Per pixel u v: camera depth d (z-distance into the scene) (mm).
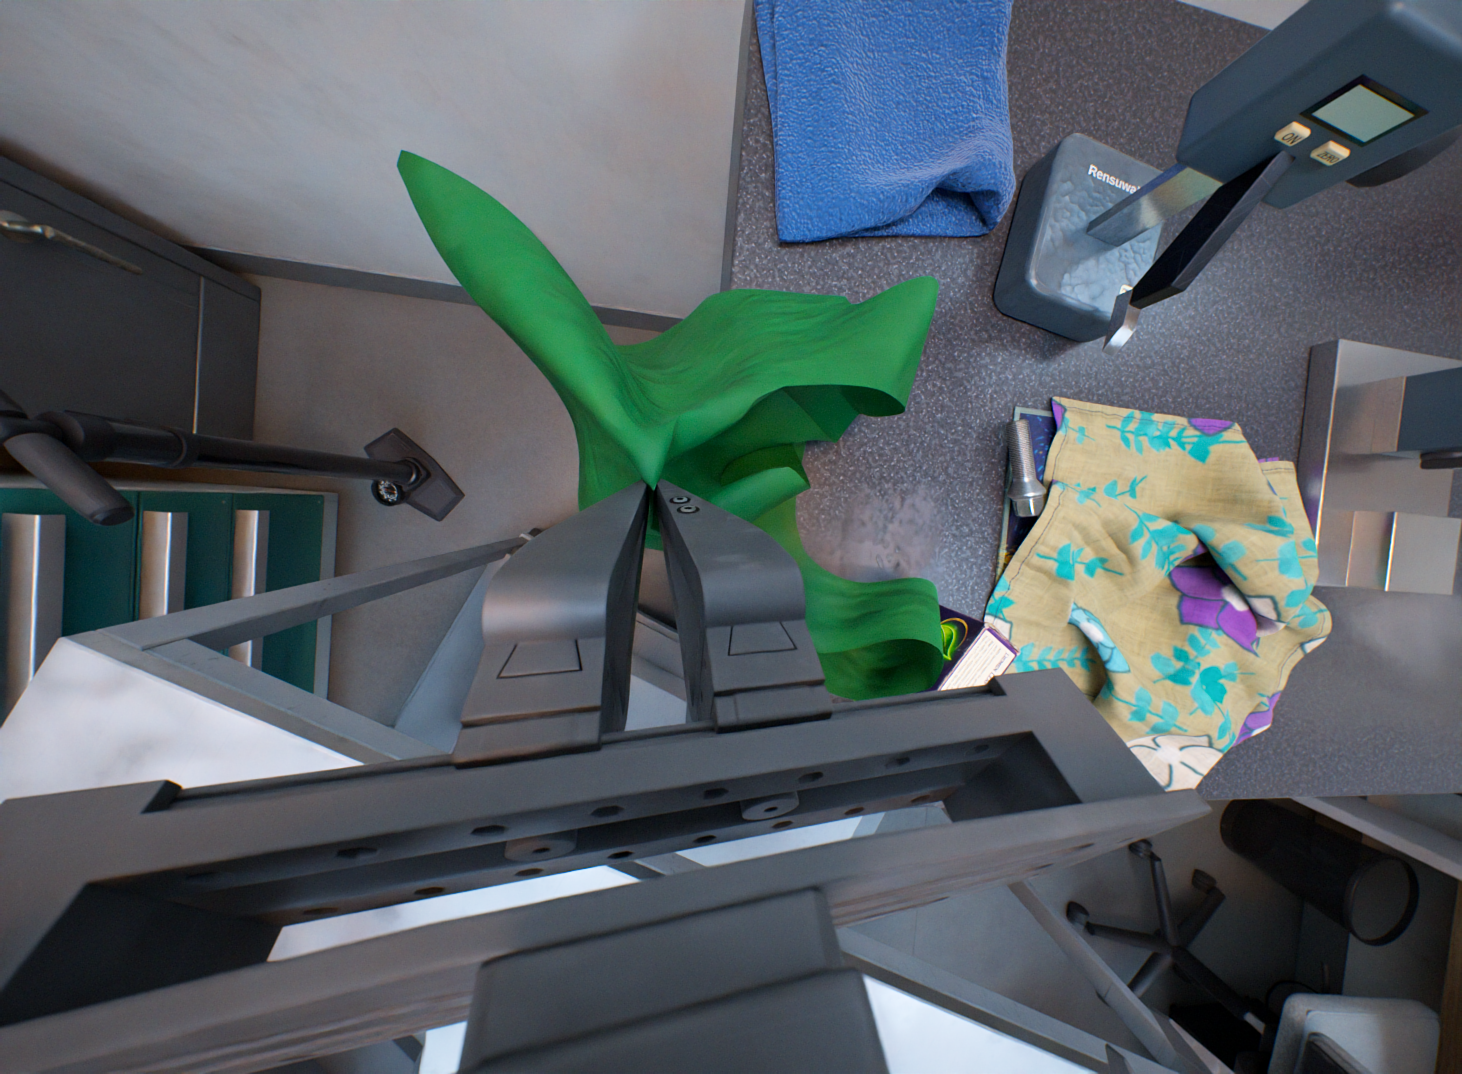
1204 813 56
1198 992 1439
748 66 268
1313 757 360
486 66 443
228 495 733
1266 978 1482
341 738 280
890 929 1256
